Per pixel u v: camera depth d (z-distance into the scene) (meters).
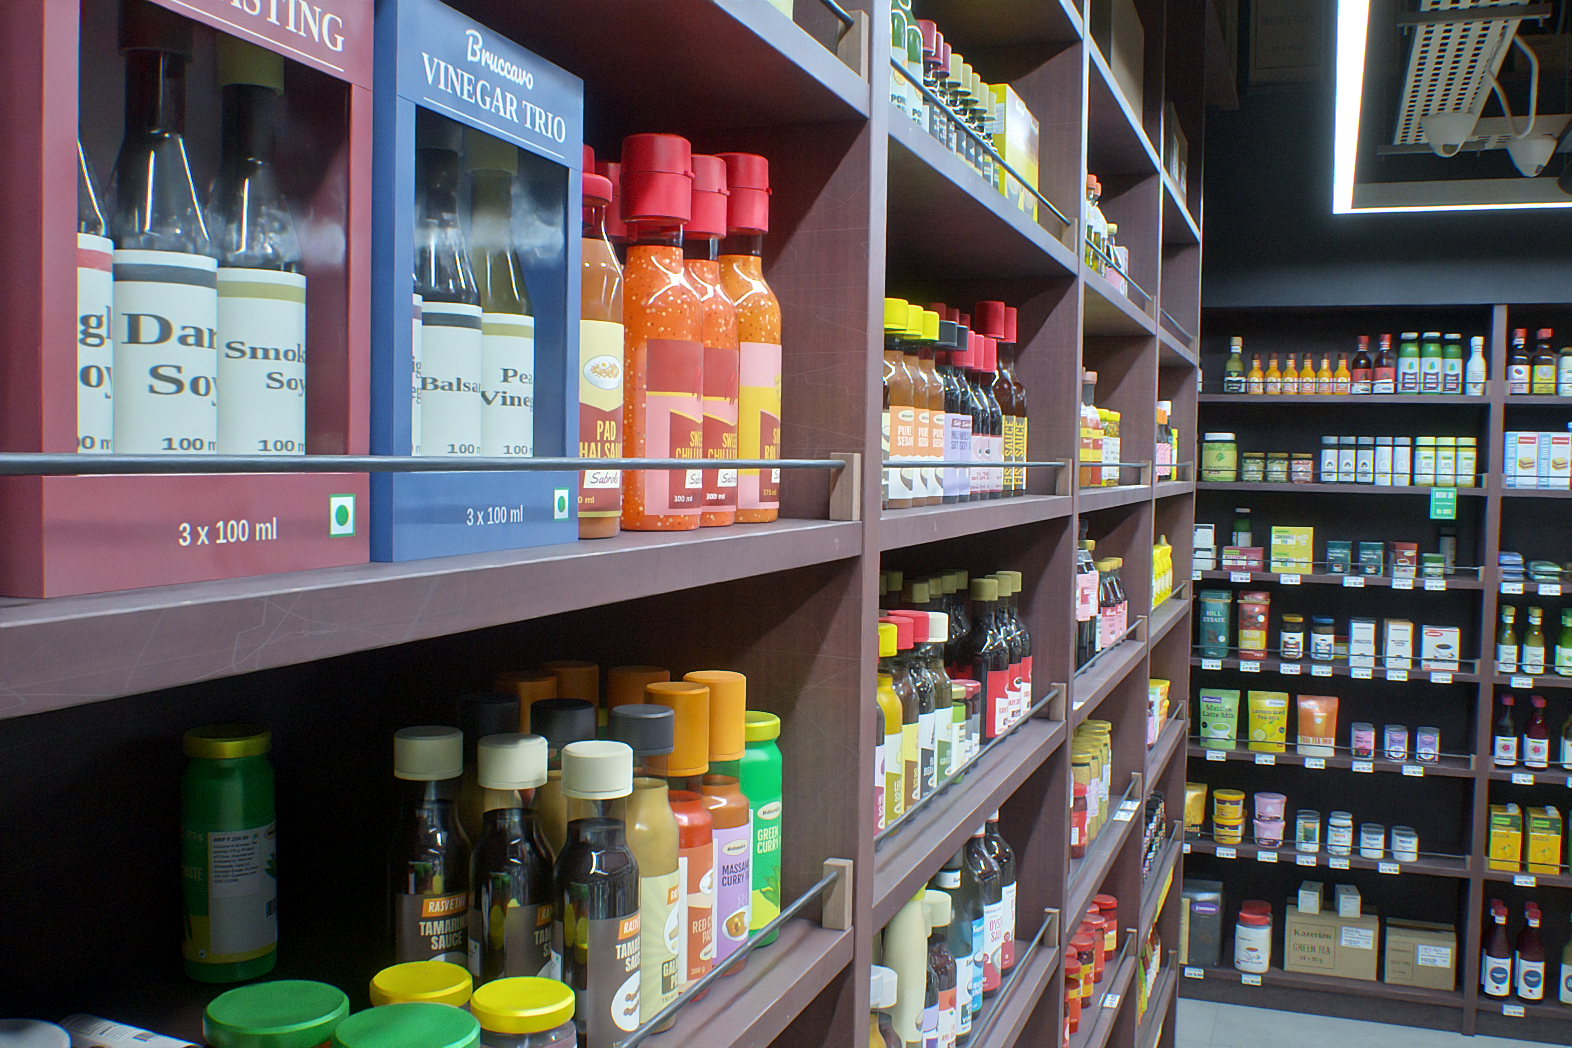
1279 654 5.164
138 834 0.954
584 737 0.883
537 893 0.832
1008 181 1.672
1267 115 4.857
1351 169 3.609
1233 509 5.333
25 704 0.378
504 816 0.846
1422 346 4.800
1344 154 3.436
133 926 0.951
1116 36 2.396
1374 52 4.749
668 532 0.858
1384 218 4.746
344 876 1.162
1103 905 2.788
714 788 0.962
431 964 0.799
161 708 0.971
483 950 0.829
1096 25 2.343
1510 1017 4.743
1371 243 4.763
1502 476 4.676
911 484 1.321
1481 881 4.739
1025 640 1.893
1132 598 2.822
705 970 0.922
